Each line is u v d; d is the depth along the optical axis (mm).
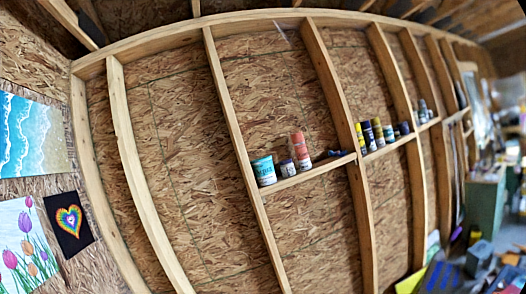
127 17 817
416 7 983
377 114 1204
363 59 1210
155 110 917
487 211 1024
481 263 783
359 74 1189
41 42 448
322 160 1078
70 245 457
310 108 1090
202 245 933
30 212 328
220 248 951
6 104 283
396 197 1220
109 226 769
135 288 731
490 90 1985
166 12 907
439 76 1447
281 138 1045
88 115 830
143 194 806
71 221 514
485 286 616
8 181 276
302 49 1104
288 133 1055
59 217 456
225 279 945
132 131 882
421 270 1122
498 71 2152
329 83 1027
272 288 997
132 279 749
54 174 507
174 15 947
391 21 1158
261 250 995
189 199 934
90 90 835
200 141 959
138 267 847
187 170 940
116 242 771
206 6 975
